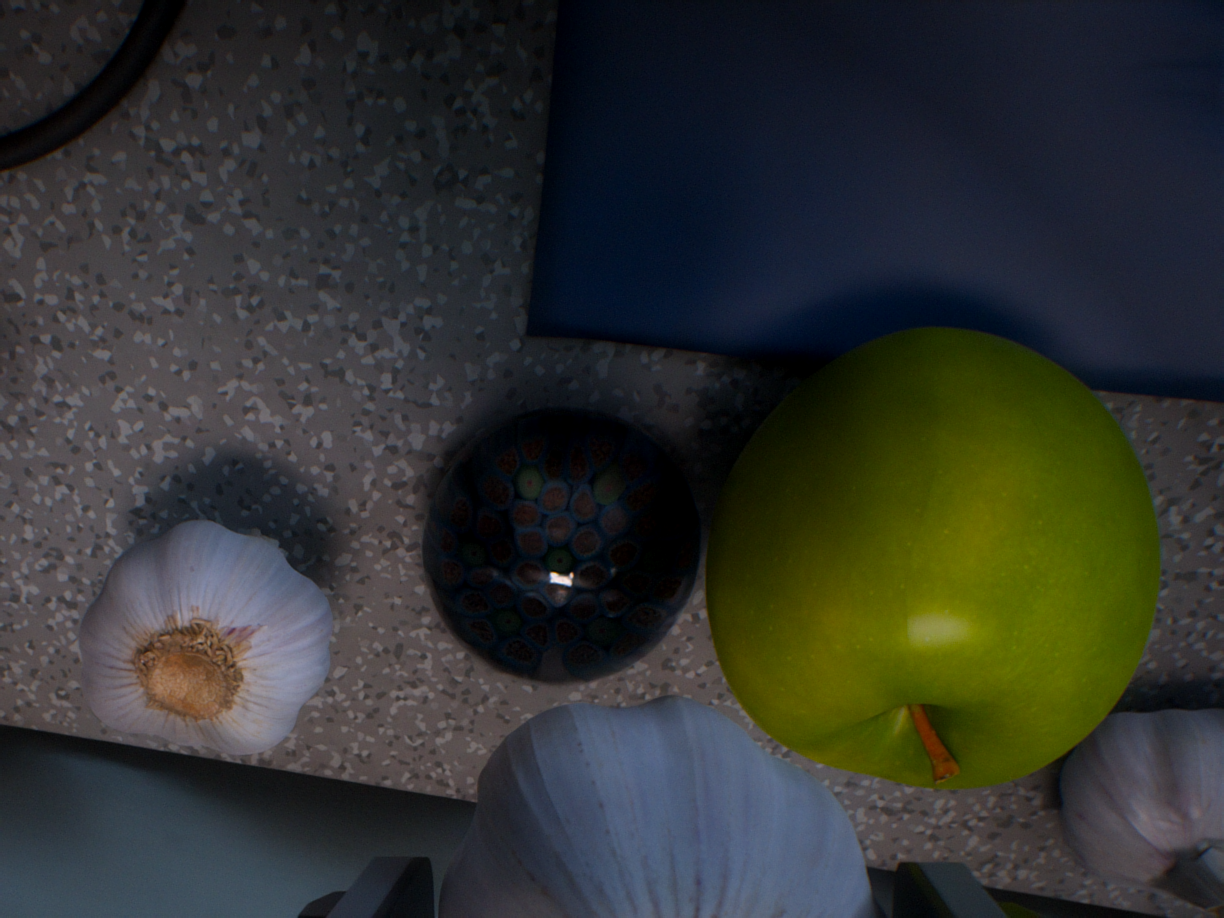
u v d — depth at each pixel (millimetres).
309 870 387
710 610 278
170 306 308
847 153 270
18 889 366
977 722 252
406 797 418
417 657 365
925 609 235
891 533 236
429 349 308
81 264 304
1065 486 233
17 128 286
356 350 310
